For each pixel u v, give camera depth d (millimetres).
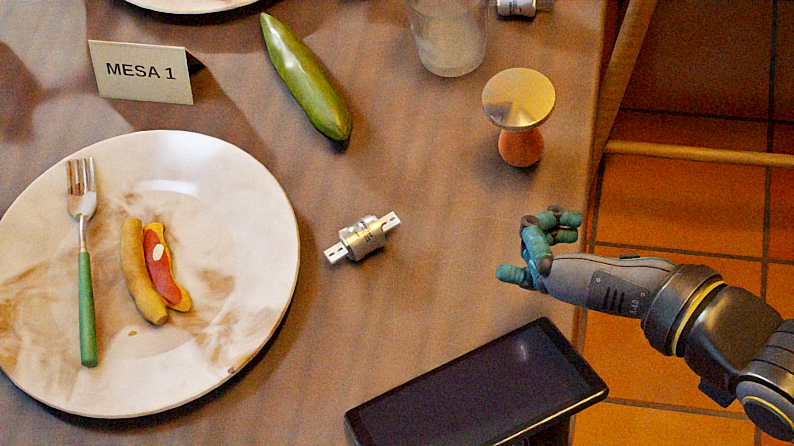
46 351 999
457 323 989
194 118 1120
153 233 1045
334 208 1055
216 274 1025
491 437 879
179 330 1002
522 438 877
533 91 988
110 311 1018
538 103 981
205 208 1059
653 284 820
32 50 1181
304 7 1173
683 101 1972
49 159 1113
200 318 1006
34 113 1142
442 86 1109
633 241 1854
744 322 786
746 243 1832
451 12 1151
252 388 979
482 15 1145
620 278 826
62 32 1188
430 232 1034
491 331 982
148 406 956
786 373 753
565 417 882
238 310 1001
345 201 1058
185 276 1027
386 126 1093
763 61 1995
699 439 1689
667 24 2052
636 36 1527
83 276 1017
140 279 1012
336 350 988
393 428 918
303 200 1063
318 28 1158
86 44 1178
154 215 1061
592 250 1856
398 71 1122
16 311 1019
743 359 780
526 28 1132
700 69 2000
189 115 1122
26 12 1206
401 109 1101
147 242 1040
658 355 1757
